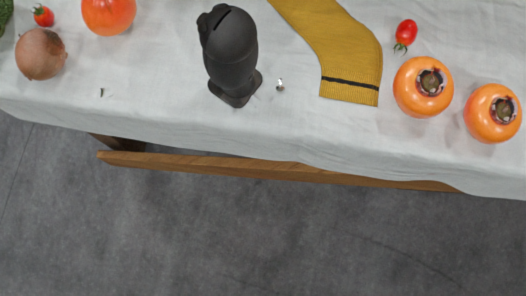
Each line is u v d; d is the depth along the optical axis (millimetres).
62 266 1387
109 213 1424
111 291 1364
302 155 666
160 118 588
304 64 595
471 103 516
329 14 609
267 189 1423
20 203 1442
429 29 603
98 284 1370
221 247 1386
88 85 602
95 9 543
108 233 1408
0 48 626
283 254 1373
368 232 1378
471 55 592
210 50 437
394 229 1376
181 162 1062
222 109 585
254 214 1406
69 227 1417
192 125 590
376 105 578
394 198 1399
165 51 609
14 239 1413
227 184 1432
